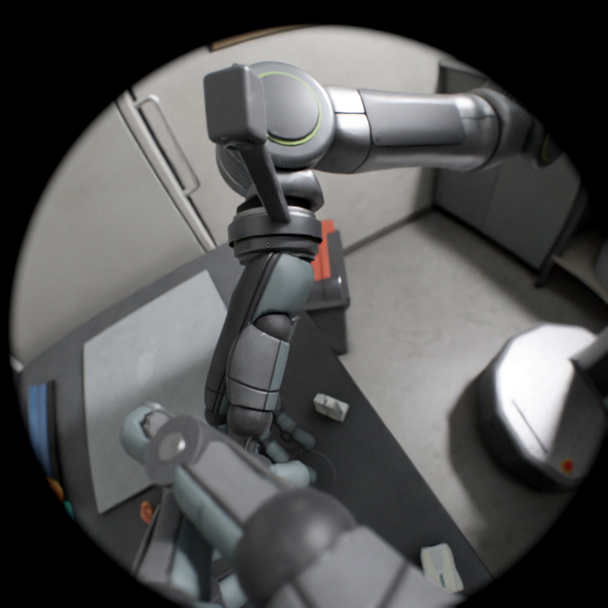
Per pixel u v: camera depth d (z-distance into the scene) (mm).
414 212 1671
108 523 270
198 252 551
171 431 72
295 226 159
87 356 415
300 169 161
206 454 66
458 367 1143
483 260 1435
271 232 156
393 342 1268
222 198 1062
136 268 505
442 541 216
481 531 808
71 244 410
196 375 353
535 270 1309
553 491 749
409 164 225
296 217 159
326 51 825
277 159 148
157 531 65
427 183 1545
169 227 485
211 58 694
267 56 765
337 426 292
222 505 54
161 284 489
